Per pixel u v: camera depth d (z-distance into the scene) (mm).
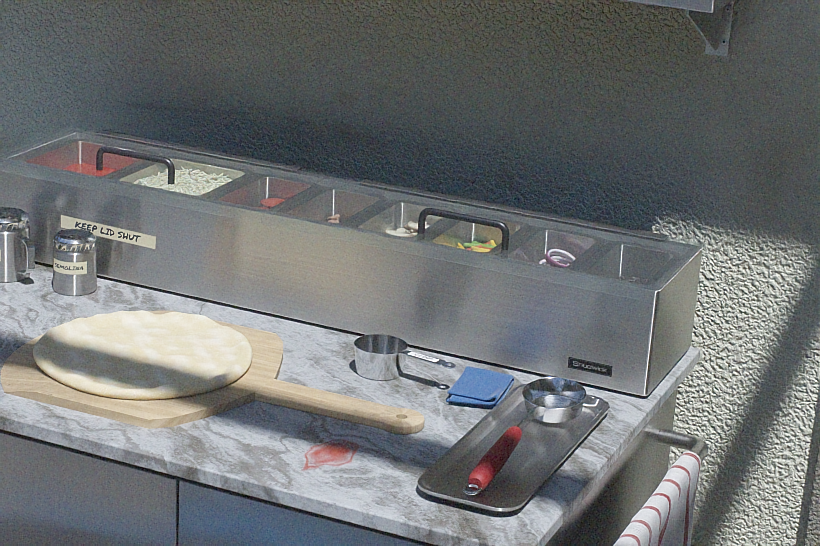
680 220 2557
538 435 2201
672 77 2504
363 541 2035
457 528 1960
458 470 2095
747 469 2620
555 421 2229
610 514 2322
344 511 1998
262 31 2749
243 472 2058
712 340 2588
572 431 2219
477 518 1986
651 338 2302
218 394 2233
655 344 2312
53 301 2534
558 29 2554
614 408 2298
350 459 2107
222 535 2114
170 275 2578
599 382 2347
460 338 2413
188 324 2432
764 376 2570
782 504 2613
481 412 2260
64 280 2552
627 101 2541
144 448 2102
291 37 2732
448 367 2295
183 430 2155
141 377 2258
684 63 2492
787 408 2569
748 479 2624
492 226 2378
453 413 2252
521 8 2568
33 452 2198
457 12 2609
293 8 2717
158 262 2581
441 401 2285
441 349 2430
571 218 2526
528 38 2576
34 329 2431
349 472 2075
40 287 2584
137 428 2153
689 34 2478
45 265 2673
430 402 2280
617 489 2331
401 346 2374
